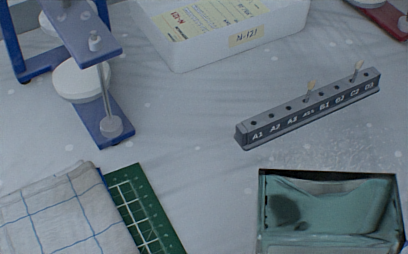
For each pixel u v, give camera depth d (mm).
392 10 743
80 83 632
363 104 652
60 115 651
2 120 648
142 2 767
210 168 594
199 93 669
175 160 603
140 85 681
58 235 520
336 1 791
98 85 629
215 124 636
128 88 678
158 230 540
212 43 675
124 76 693
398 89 668
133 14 748
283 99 660
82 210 539
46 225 528
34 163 603
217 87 676
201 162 600
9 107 662
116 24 764
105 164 601
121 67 704
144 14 693
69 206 542
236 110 650
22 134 632
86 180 559
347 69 693
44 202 546
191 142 619
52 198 549
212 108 652
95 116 621
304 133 624
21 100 670
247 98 662
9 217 534
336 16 766
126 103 661
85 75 641
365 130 625
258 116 609
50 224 528
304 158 600
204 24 751
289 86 674
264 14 681
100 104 633
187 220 552
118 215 529
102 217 531
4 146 621
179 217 554
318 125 631
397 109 645
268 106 653
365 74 655
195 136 625
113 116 606
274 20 698
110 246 511
